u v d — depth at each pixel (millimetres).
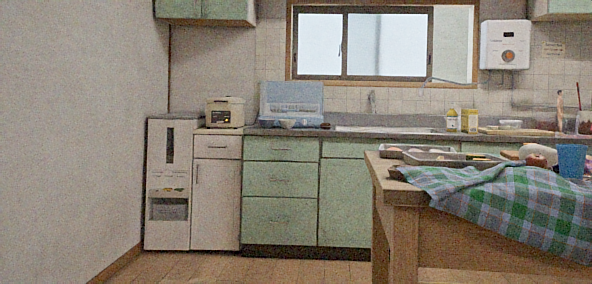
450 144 3179
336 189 3213
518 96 3704
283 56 3788
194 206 3343
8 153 2030
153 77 3522
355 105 3761
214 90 3821
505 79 3708
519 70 3703
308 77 3855
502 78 3640
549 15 3444
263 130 3217
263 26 3796
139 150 3307
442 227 1256
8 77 2018
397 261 1251
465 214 1195
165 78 3765
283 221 3230
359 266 3161
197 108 3828
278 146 3233
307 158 3223
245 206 3243
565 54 3688
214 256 3294
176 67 3836
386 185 1260
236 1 3445
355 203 3207
